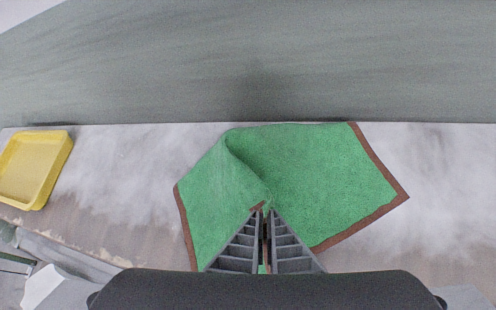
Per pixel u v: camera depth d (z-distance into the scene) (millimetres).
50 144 341
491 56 131
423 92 171
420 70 156
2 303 1657
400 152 189
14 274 1761
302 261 104
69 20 179
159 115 278
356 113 208
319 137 204
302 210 179
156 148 271
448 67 147
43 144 348
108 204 256
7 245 1950
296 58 174
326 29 149
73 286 64
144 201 243
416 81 164
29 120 379
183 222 216
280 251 112
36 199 271
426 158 180
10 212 307
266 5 144
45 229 269
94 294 59
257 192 171
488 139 169
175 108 259
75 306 57
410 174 179
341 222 177
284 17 148
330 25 146
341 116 216
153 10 161
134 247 221
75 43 201
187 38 178
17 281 1717
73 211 267
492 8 108
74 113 319
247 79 202
